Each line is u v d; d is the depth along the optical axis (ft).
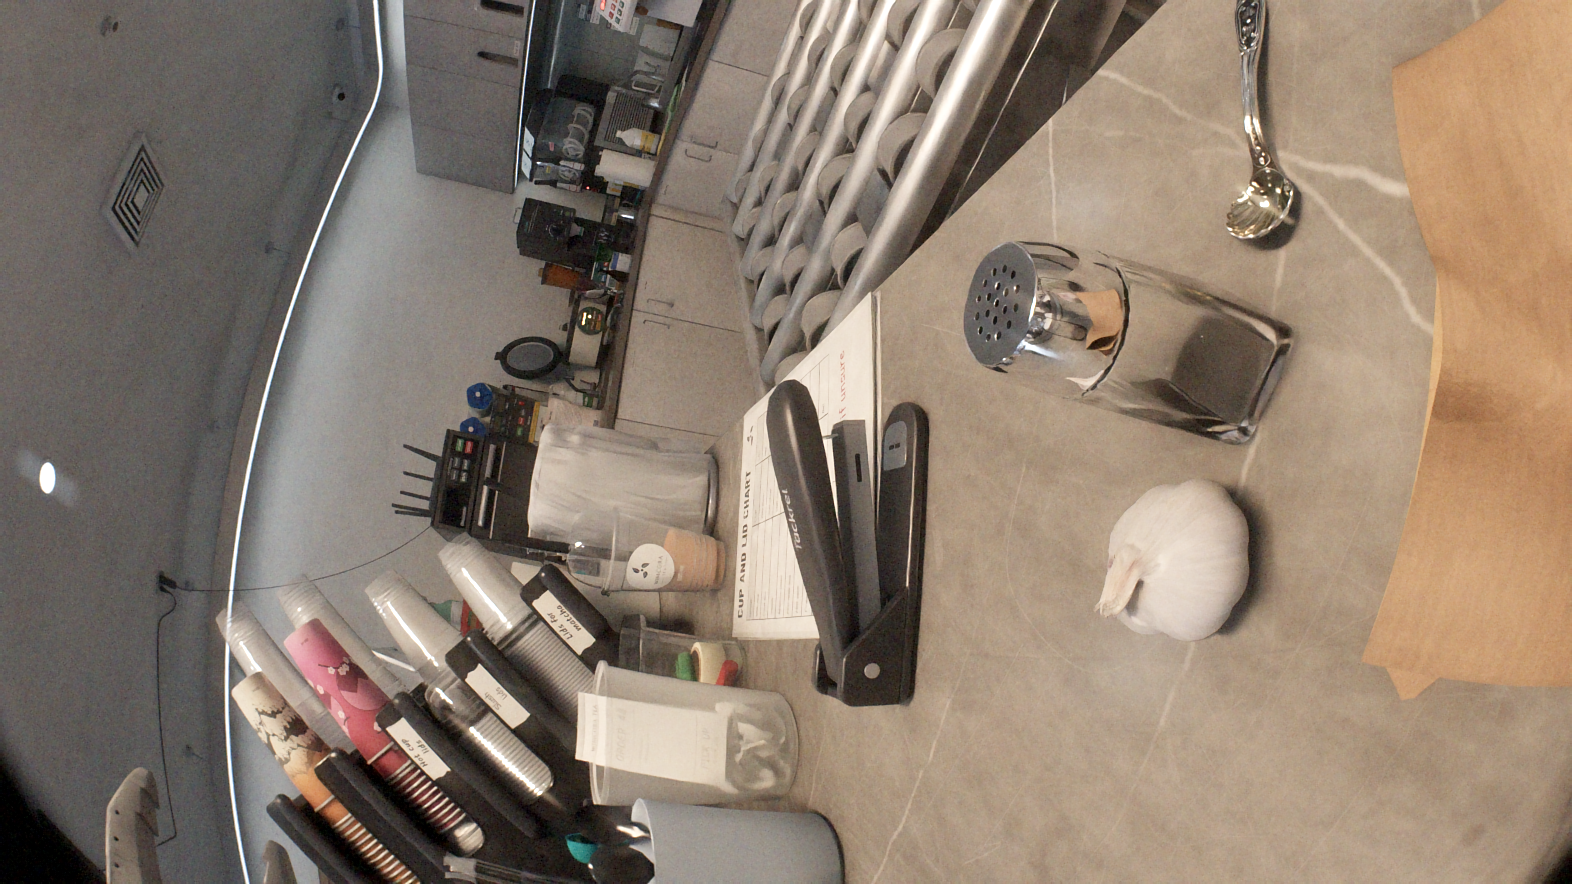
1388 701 0.351
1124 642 0.691
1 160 2.148
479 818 1.654
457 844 1.607
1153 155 0.846
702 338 9.448
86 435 3.971
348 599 8.257
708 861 0.965
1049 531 0.880
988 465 1.054
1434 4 0.434
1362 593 0.429
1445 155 0.380
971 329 0.572
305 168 10.034
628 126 11.204
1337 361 0.531
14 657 1.481
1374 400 0.479
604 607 3.049
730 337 9.620
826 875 1.024
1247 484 0.602
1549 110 0.260
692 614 2.553
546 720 1.918
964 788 0.850
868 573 1.146
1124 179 0.895
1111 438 0.817
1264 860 0.376
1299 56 0.620
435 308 10.967
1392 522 0.424
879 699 1.028
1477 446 0.310
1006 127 2.744
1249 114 0.650
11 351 2.550
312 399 9.336
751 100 8.186
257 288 8.869
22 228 2.658
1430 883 0.176
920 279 1.416
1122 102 0.923
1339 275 0.546
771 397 1.234
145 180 4.812
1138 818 0.553
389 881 1.404
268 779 5.971
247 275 8.403
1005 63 2.830
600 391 10.241
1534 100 0.275
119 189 4.319
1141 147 0.871
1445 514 0.301
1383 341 0.482
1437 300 0.420
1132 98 0.903
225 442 7.990
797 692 1.490
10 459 2.378
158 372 5.775
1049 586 0.846
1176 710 0.580
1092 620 0.752
